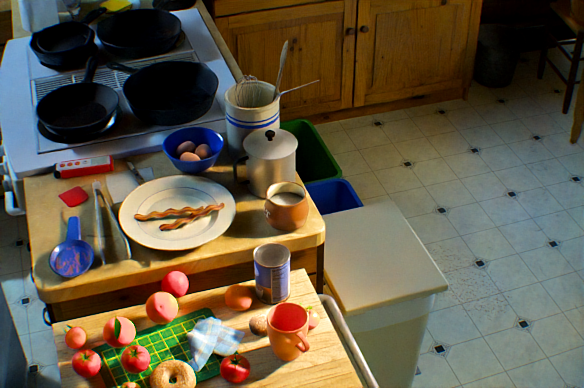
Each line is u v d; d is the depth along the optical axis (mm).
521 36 4046
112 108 2128
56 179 1981
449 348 2740
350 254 2246
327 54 3550
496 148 3676
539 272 3034
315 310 1725
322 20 3445
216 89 2131
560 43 4074
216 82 2170
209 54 2450
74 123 2107
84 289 1708
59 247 1764
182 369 1556
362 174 3514
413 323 2228
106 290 1730
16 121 2162
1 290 2410
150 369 1587
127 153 2058
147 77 2235
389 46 3631
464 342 2761
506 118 3876
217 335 1650
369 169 3543
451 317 2854
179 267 1759
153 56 2431
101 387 1551
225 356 1610
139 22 2555
